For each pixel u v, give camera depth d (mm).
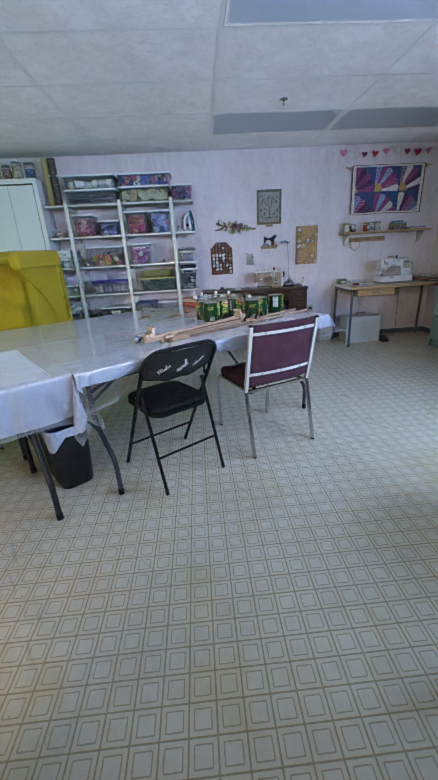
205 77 2410
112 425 2685
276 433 2429
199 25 1863
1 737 939
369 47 2159
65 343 2065
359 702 970
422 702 962
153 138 3571
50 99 2601
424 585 1291
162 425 2639
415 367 3571
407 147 4217
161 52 2088
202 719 953
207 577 1372
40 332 2445
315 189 4306
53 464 1929
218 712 966
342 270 4680
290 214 4386
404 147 4215
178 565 1433
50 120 2983
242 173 4186
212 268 4531
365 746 884
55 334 2346
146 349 1824
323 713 951
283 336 1977
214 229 4383
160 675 1059
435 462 2010
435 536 1503
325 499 1763
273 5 1748
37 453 1661
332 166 4230
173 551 1503
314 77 2494
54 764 883
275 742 900
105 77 2336
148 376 1688
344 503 1728
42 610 1278
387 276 4306
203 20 1825
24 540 1609
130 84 2448
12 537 1631
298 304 4406
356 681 1017
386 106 3091
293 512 1687
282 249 4528
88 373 1512
